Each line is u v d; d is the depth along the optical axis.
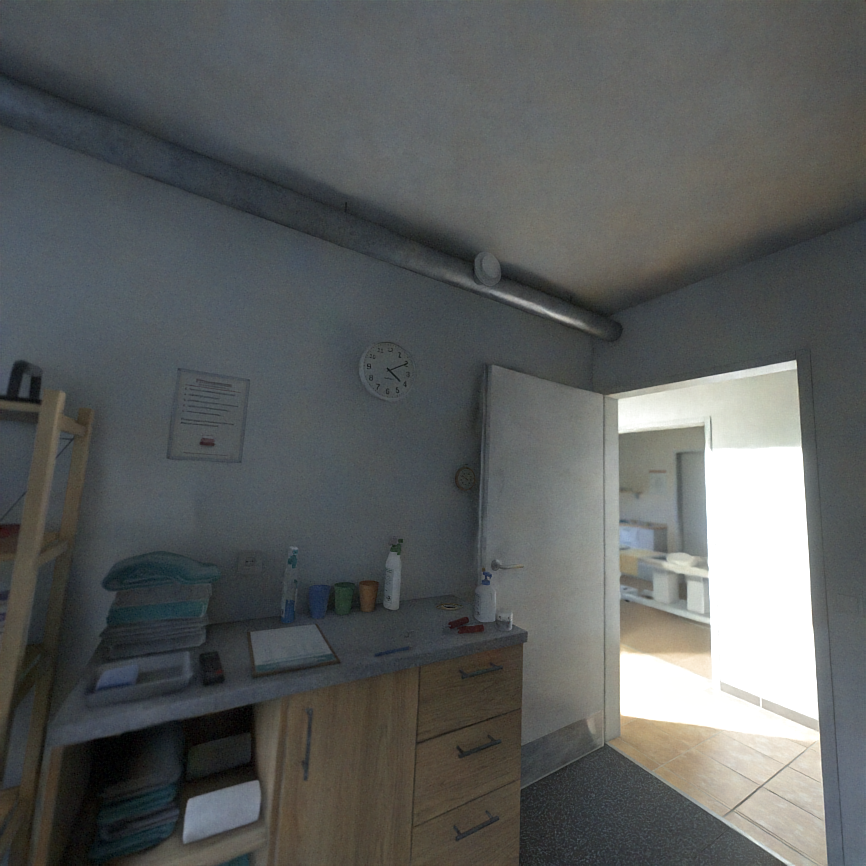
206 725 1.303
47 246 1.217
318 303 1.646
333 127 1.247
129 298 1.314
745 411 2.911
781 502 2.679
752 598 2.748
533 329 2.295
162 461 1.327
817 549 1.542
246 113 1.213
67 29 1.004
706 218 1.573
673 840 1.609
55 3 0.948
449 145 1.292
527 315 2.279
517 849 1.350
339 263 1.707
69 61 1.083
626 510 7.164
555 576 2.059
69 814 0.942
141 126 1.278
